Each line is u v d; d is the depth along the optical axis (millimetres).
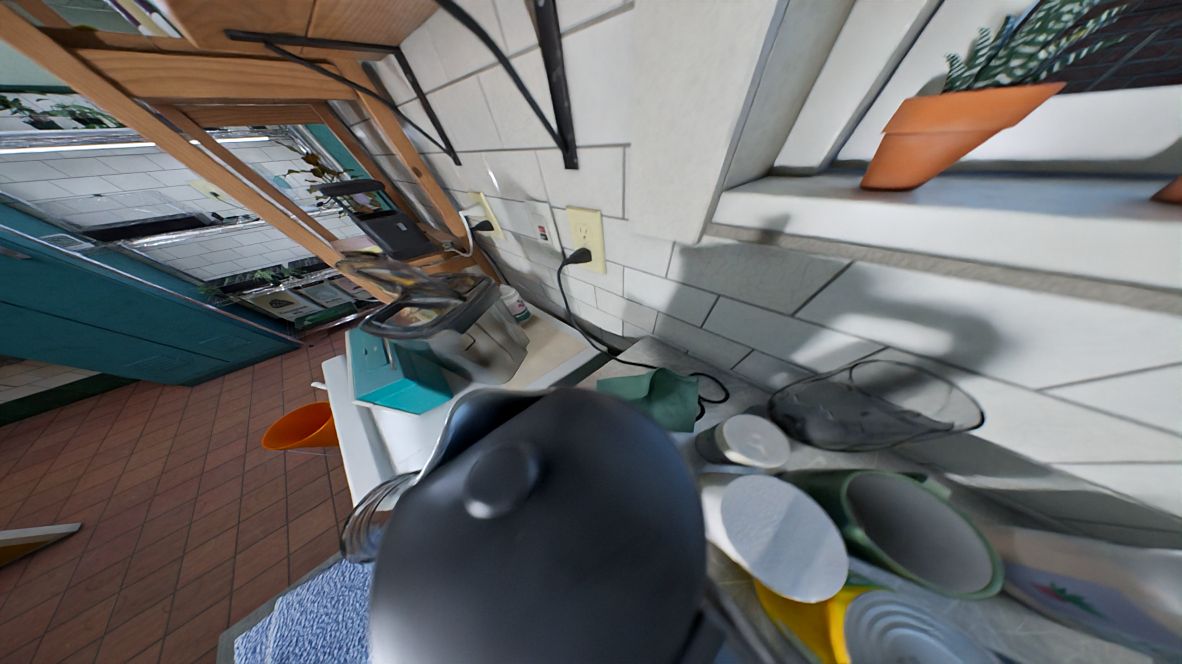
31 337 1032
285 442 951
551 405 104
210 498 976
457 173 441
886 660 109
